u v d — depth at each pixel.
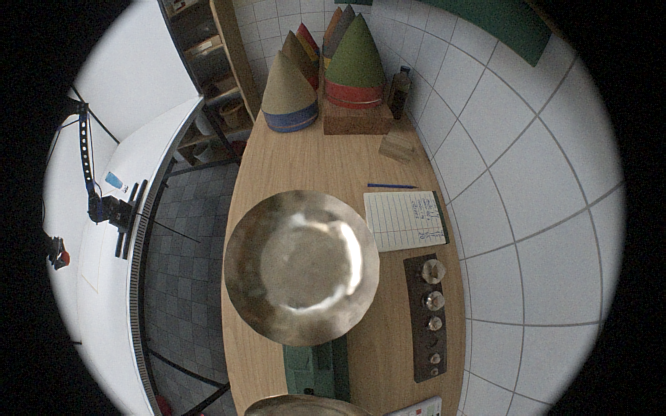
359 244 0.218
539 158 0.121
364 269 0.205
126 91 0.372
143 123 0.679
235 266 0.201
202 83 0.787
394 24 0.411
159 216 1.328
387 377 0.242
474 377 0.182
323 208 0.237
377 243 0.350
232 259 0.200
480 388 0.148
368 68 0.331
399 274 0.334
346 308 0.188
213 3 0.264
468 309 0.282
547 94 0.069
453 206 0.368
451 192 0.373
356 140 0.481
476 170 0.275
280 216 0.239
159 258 1.142
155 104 0.608
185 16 0.309
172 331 0.871
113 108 0.386
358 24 0.244
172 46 0.341
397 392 0.222
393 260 0.346
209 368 0.788
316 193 0.231
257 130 0.510
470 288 0.289
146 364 0.600
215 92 0.885
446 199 0.397
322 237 0.237
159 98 0.587
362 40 0.276
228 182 1.472
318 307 0.199
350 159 0.451
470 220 0.307
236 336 0.274
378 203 0.386
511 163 0.181
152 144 0.551
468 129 0.274
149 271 1.074
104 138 0.474
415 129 0.515
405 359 0.257
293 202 0.239
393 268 0.339
